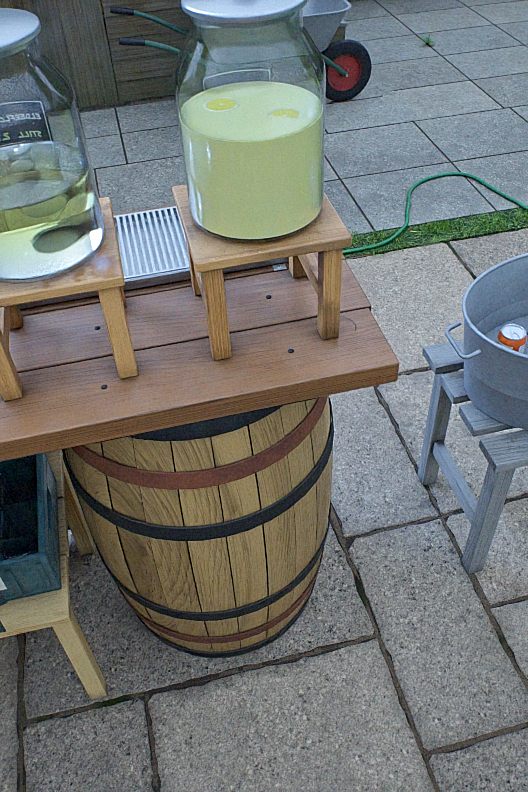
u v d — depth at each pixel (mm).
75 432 1059
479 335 1500
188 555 1381
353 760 1606
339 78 4041
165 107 4187
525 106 3995
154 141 3871
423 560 1966
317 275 1158
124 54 4032
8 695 1745
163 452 1210
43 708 1720
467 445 2253
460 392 1715
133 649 1818
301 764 1605
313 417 1335
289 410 1264
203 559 1391
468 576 1925
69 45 3931
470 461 2207
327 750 1624
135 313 1238
